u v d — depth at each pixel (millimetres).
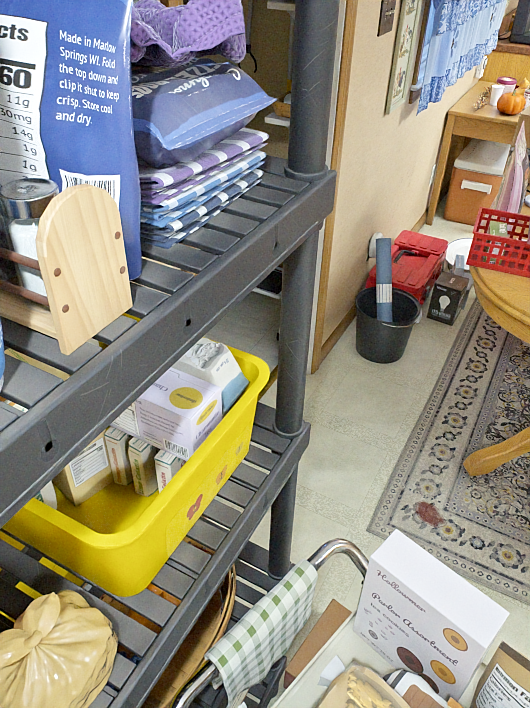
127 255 448
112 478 804
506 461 2056
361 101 2005
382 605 784
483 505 1973
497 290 1632
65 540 637
